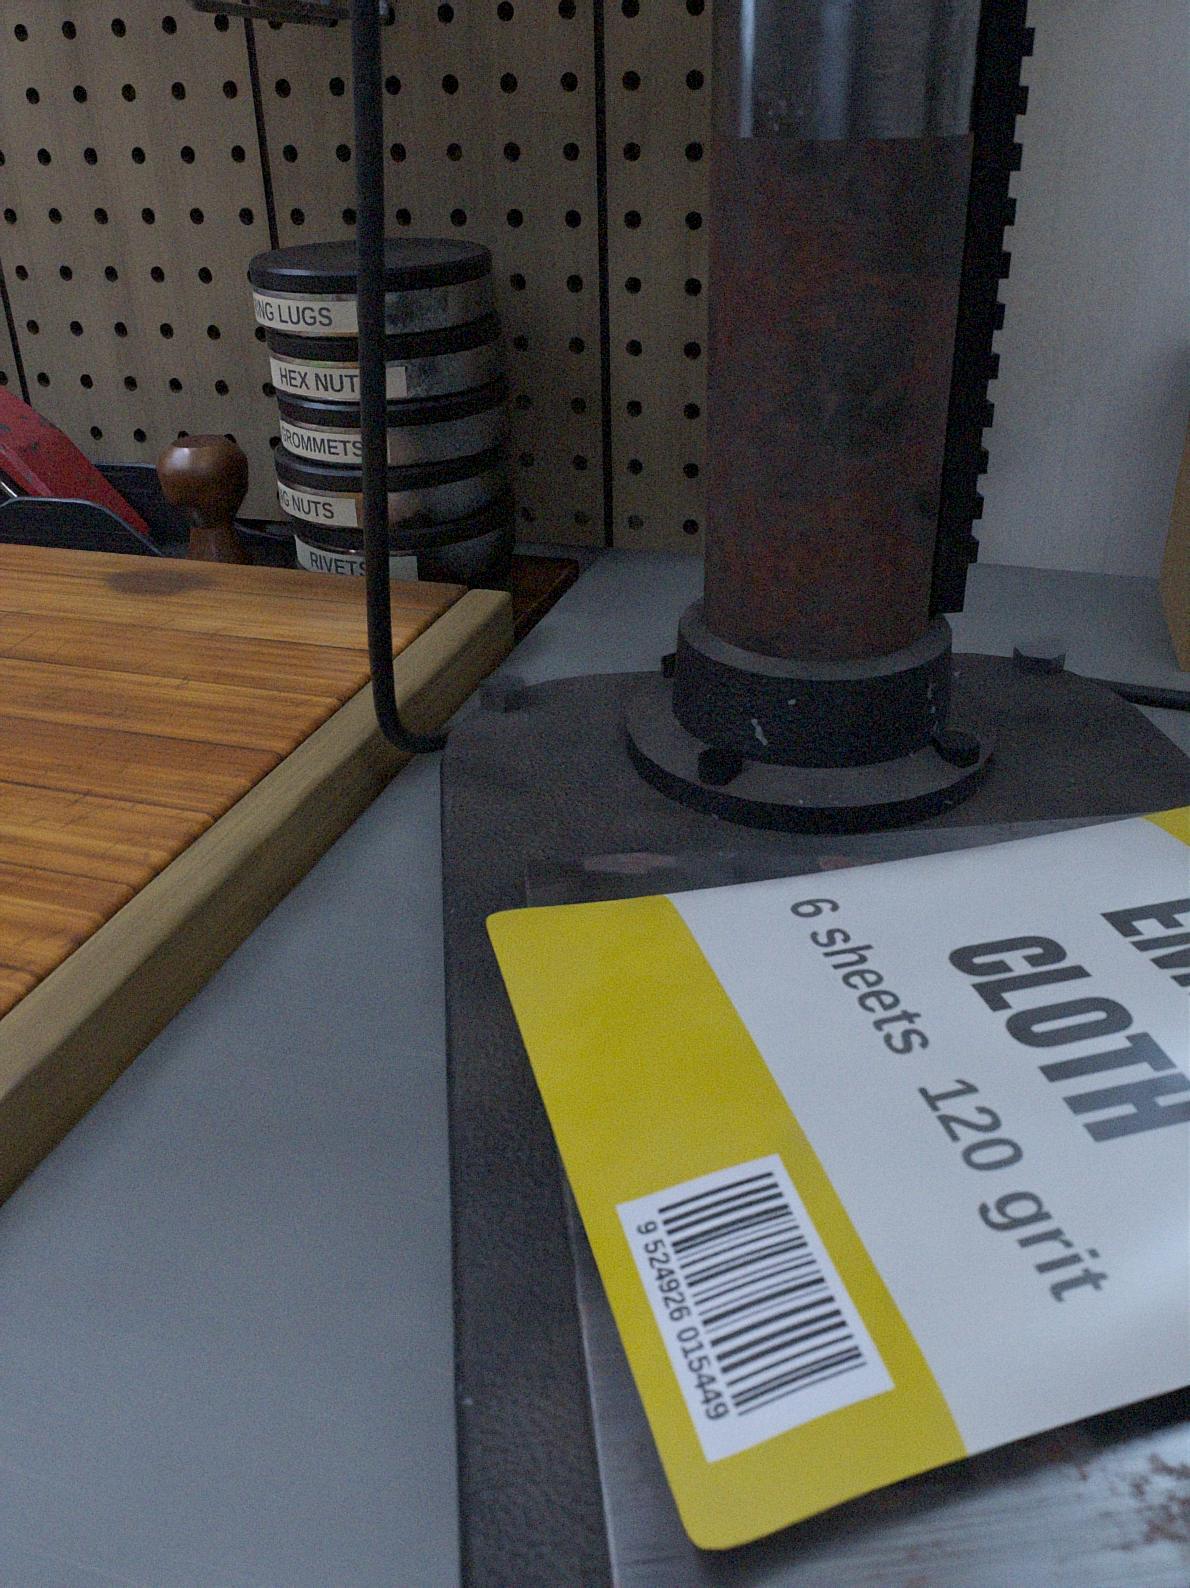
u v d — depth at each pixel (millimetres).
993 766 374
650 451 592
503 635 517
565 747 390
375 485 336
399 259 520
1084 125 506
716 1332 199
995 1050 245
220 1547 210
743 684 348
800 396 315
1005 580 573
